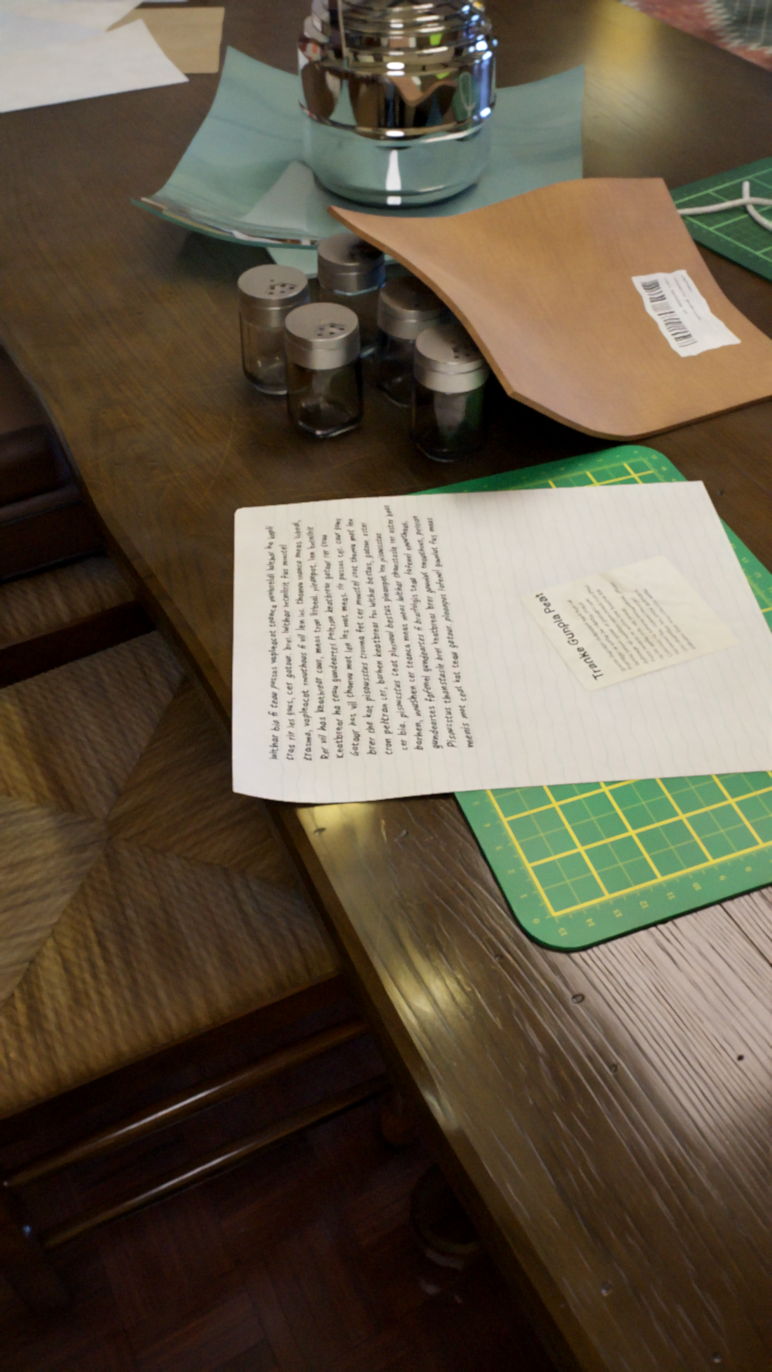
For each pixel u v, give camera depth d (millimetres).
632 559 595
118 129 1004
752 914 450
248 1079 859
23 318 774
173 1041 750
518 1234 369
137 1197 940
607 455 660
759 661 543
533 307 719
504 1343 1004
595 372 701
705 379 714
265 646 554
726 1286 357
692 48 1150
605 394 688
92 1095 749
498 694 528
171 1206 1084
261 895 811
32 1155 1117
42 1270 919
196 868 834
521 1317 1018
